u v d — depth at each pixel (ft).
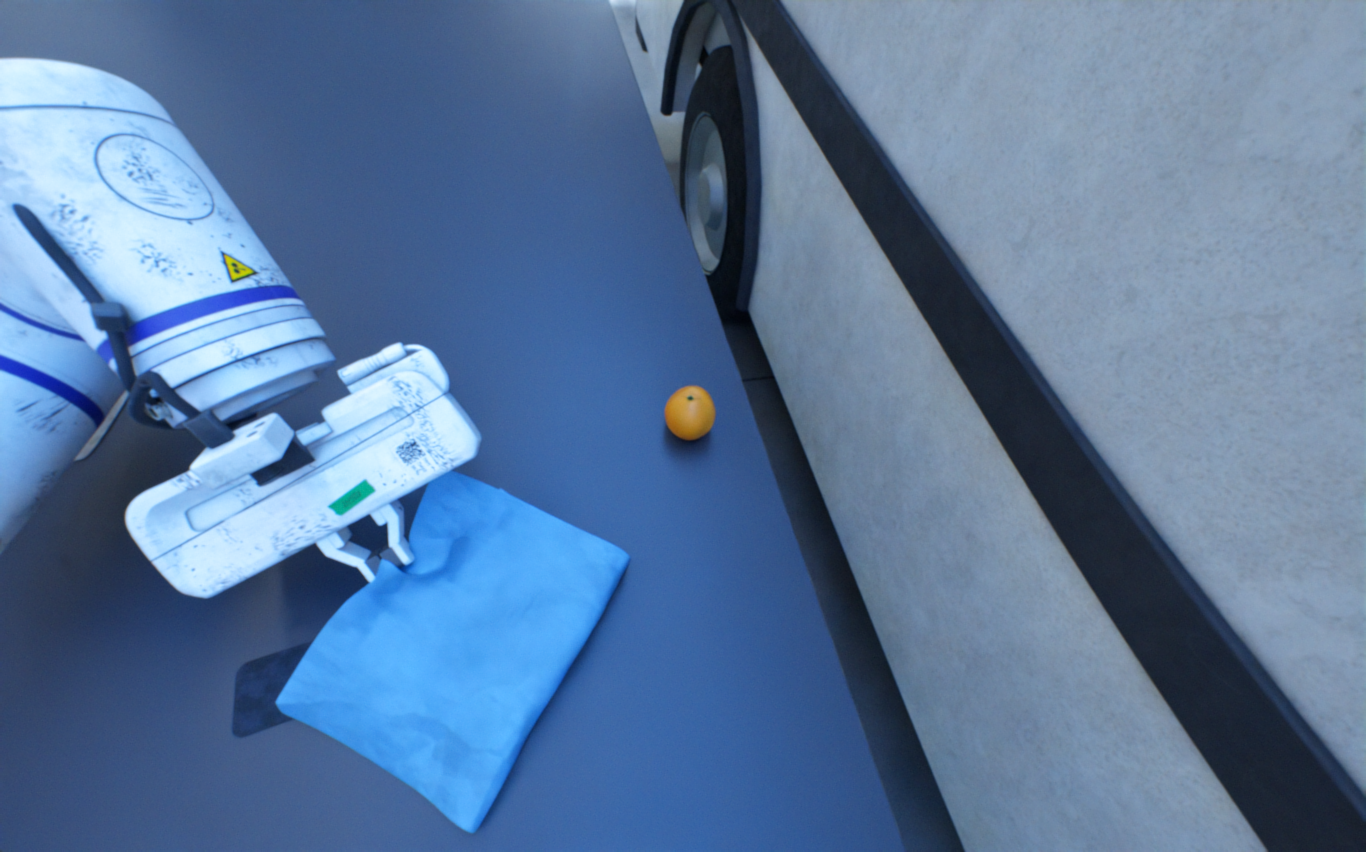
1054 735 1.911
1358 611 1.140
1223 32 1.210
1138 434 1.473
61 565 1.373
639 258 2.142
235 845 1.126
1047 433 1.698
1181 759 1.515
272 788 1.176
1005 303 1.827
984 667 2.198
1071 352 1.622
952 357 2.054
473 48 2.863
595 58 2.932
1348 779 1.191
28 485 1.040
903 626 2.733
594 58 2.931
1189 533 1.395
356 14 2.913
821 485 3.415
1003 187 1.770
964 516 2.177
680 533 1.559
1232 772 1.369
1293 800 1.267
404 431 1.172
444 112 2.541
